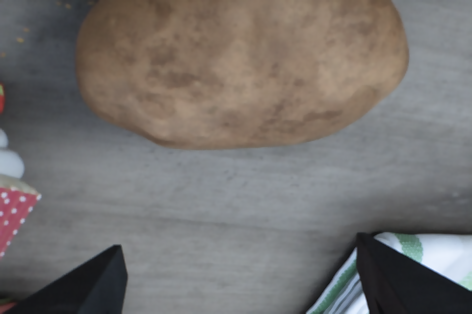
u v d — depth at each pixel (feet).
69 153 1.215
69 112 1.156
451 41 1.218
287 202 1.416
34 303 0.572
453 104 1.323
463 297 0.557
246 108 0.953
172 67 0.917
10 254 1.355
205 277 1.528
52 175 1.241
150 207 1.346
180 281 1.519
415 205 1.504
